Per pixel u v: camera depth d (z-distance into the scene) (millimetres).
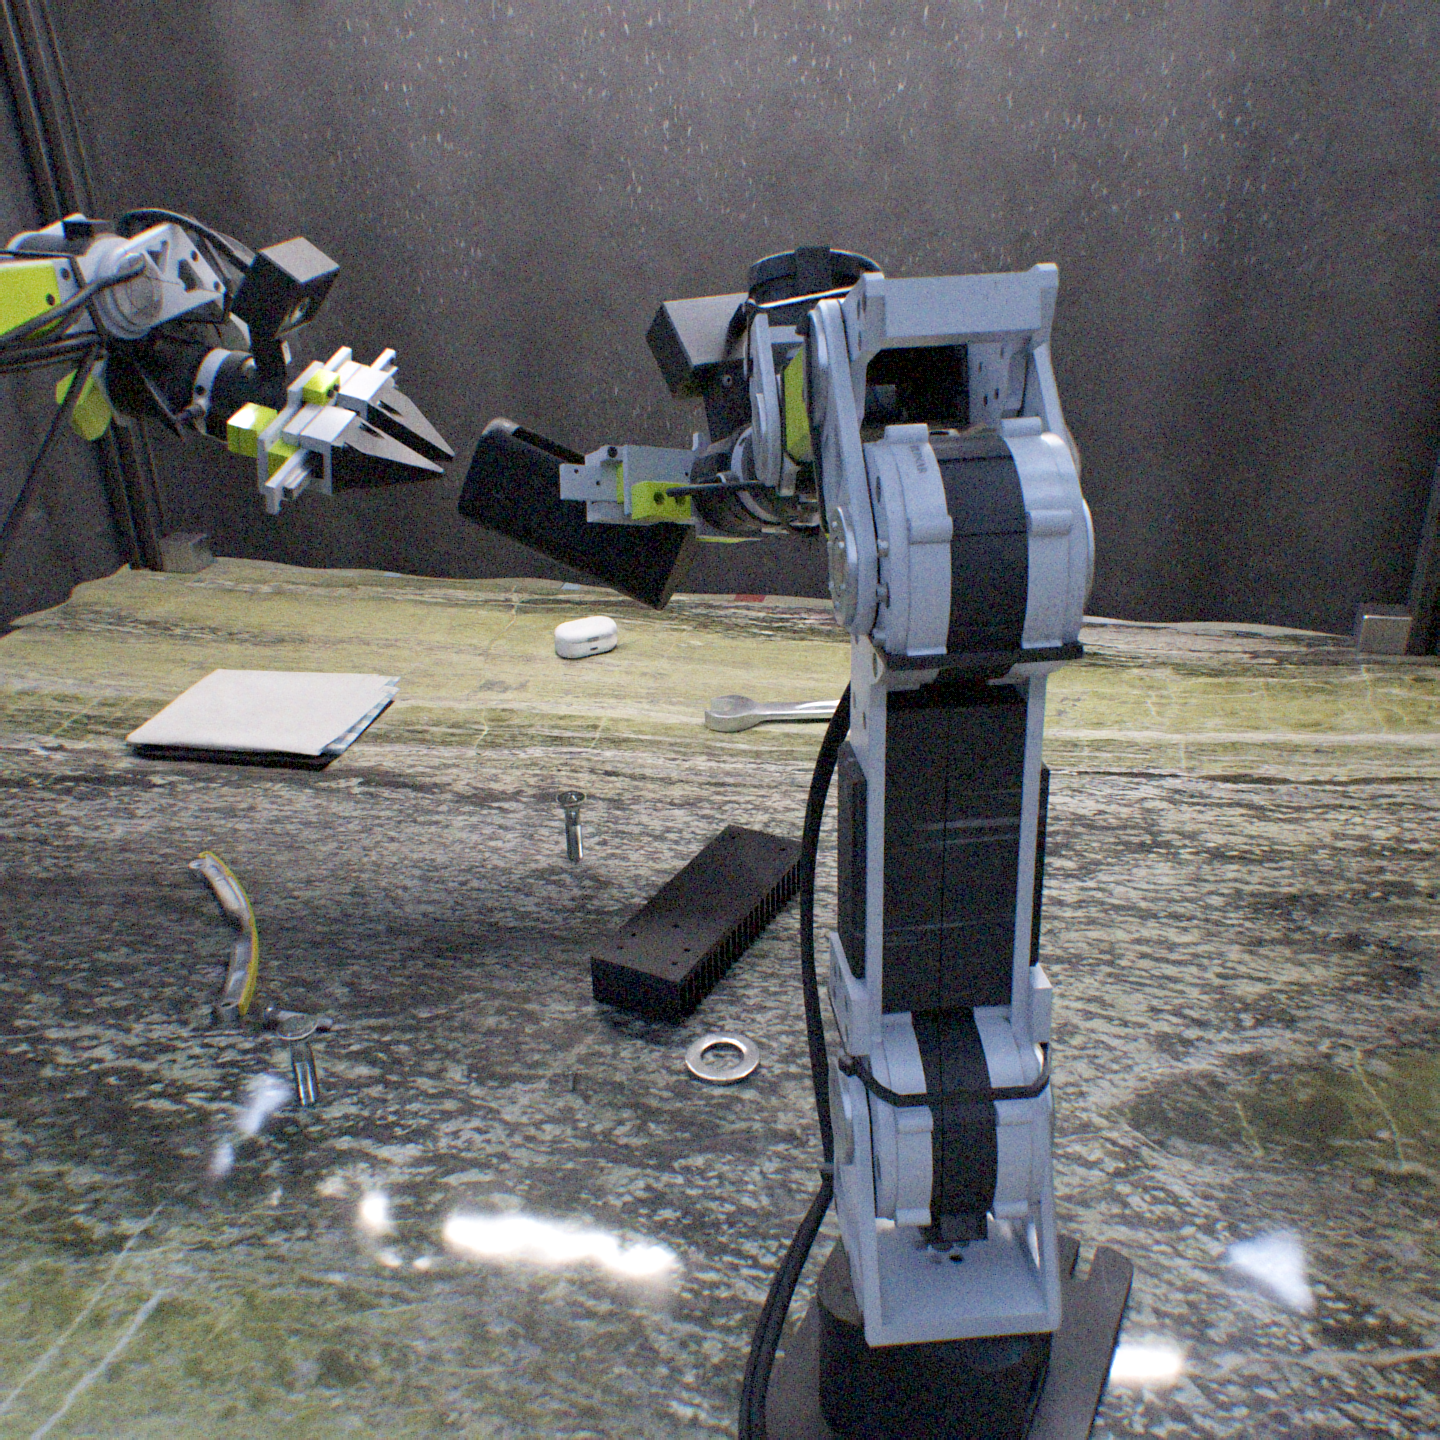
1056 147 1287
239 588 1595
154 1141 802
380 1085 837
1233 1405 639
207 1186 770
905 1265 595
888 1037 564
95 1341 685
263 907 1010
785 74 1323
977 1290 583
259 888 1033
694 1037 867
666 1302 691
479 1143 791
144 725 1244
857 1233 575
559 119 1382
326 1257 723
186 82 1458
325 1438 633
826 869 1036
